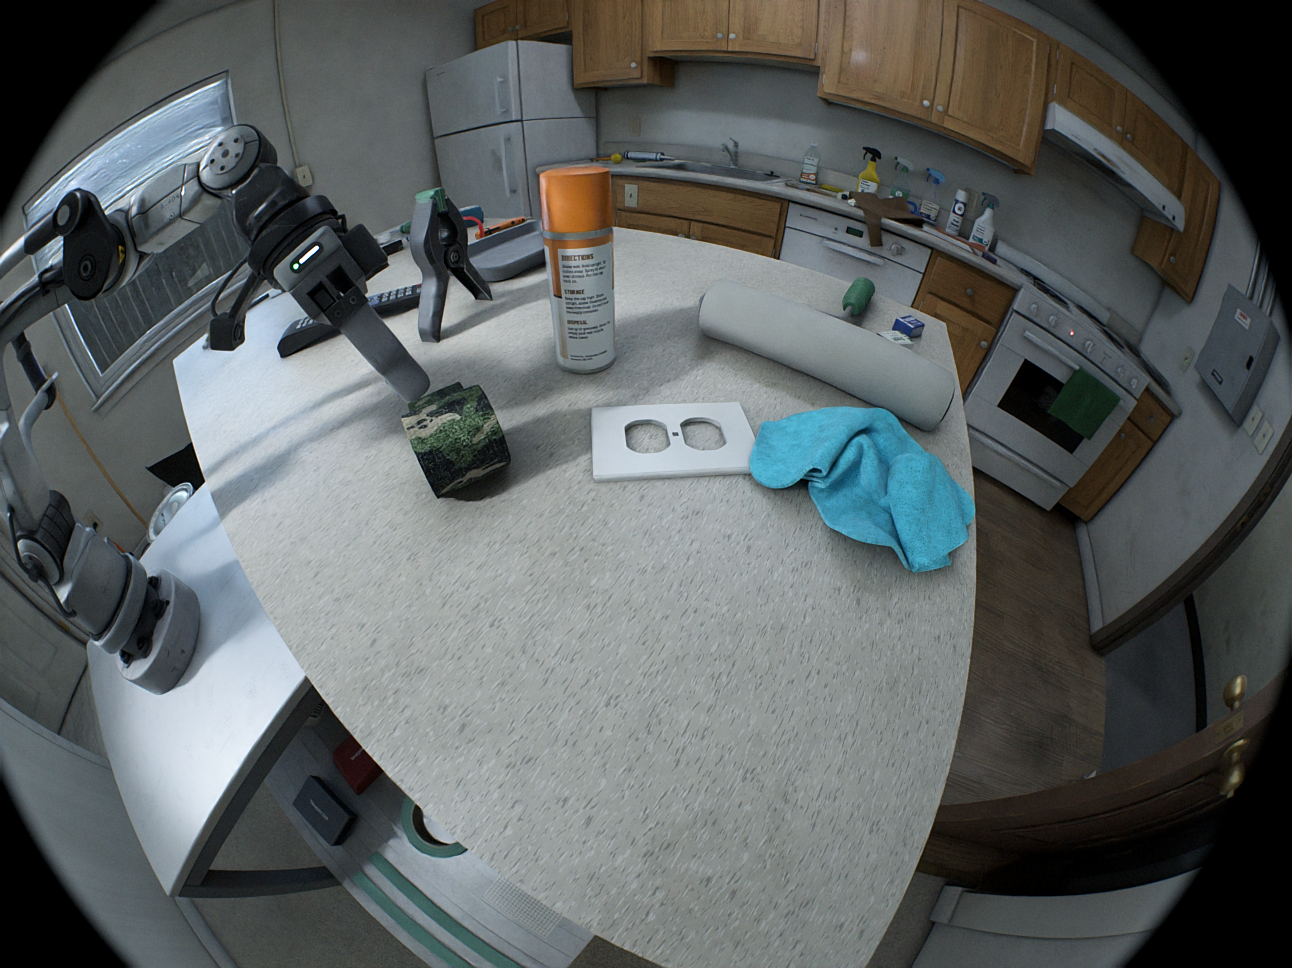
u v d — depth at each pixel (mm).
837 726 156
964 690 157
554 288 273
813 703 164
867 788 135
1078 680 828
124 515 1005
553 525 230
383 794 424
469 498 242
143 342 908
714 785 143
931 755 139
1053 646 943
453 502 240
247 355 419
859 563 211
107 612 155
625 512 236
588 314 285
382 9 800
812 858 118
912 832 116
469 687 170
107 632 152
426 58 1260
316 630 181
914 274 1186
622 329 377
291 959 339
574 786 144
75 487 681
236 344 154
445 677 172
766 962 87
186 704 214
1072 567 1147
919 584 200
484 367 337
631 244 574
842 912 98
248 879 188
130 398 908
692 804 138
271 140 938
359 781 405
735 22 899
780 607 196
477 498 242
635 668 178
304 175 1187
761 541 222
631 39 1137
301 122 1003
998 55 405
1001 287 973
